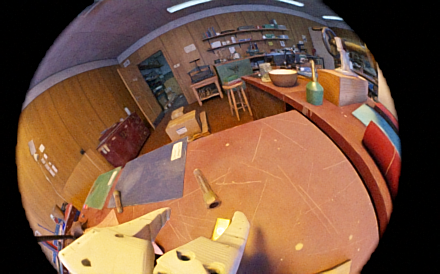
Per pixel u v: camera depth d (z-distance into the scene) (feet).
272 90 1.344
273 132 0.831
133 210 0.774
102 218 0.817
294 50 6.216
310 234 0.301
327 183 0.404
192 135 5.671
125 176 1.193
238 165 0.744
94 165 4.859
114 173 1.394
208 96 9.556
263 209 0.493
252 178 0.640
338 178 0.376
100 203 1.015
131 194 0.918
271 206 0.486
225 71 7.877
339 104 0.587
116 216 0.781
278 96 1.258
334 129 0.522
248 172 0.679
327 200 0.352
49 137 1.892
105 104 6.300
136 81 8.227
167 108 14.568
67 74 2.221
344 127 0.468
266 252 0.343
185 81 10.127
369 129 0.200
